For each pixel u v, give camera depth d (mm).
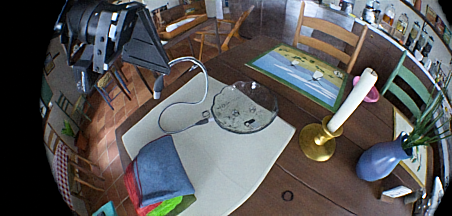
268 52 509
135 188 153
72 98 766
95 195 400
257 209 187
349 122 300
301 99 354
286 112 326
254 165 243
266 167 240
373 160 160
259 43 576
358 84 134
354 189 187
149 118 310
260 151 262
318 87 379
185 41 2442
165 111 327
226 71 435
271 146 269
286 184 217
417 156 169
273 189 212
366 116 309
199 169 234
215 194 203
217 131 292
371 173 158
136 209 121
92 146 801
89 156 688
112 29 57
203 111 328
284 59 476
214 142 275
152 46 125
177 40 730
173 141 261
